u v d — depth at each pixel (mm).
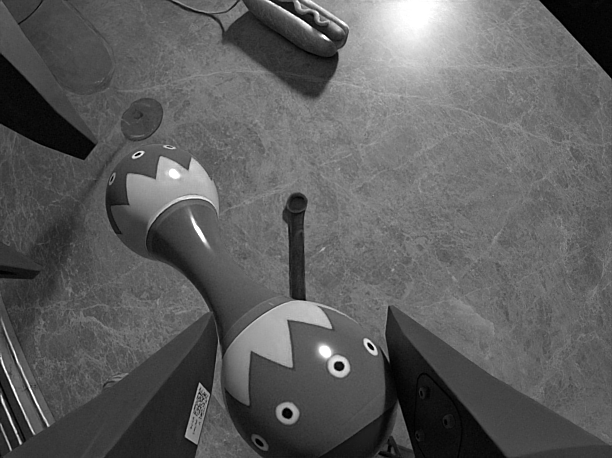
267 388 75
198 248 114
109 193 123
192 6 423
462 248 349
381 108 379
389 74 385
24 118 82
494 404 50
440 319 340
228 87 397
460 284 344
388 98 380
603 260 331
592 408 306
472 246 348
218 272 109
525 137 361
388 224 359
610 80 364
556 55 375
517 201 351
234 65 401
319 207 367
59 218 390
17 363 349
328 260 358
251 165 379
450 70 381
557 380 316
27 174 405
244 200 374
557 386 315
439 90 377
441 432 59
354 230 361
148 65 412
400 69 385
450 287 344
